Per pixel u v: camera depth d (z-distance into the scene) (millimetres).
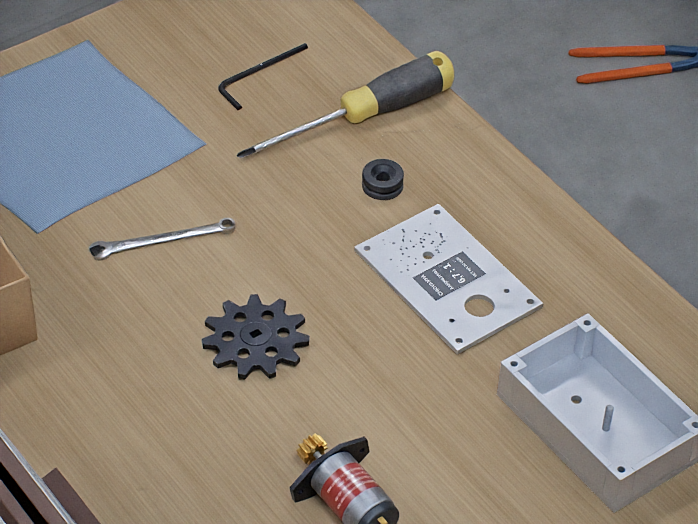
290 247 1659
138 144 1734
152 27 1836
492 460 1518
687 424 1497
